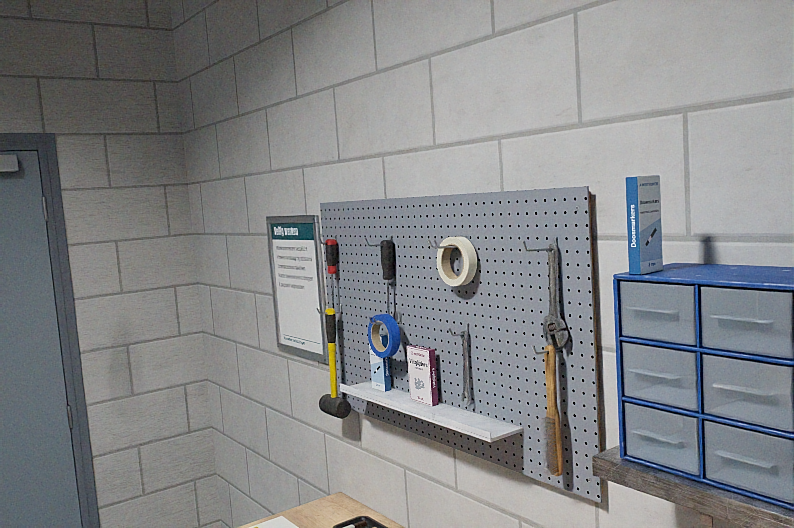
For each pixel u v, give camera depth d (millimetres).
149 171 2982
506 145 1536
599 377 1405
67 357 2813
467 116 1623
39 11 2716
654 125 1245
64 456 2823
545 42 1418
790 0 1044
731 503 990
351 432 2203
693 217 1206
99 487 2914
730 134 1139
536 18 1430
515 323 1542
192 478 3144
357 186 2019
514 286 1531
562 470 1437
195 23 2814
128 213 2939
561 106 1404
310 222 2237
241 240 2698
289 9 2212
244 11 2460
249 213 2614
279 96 2328
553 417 1426
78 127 2813
